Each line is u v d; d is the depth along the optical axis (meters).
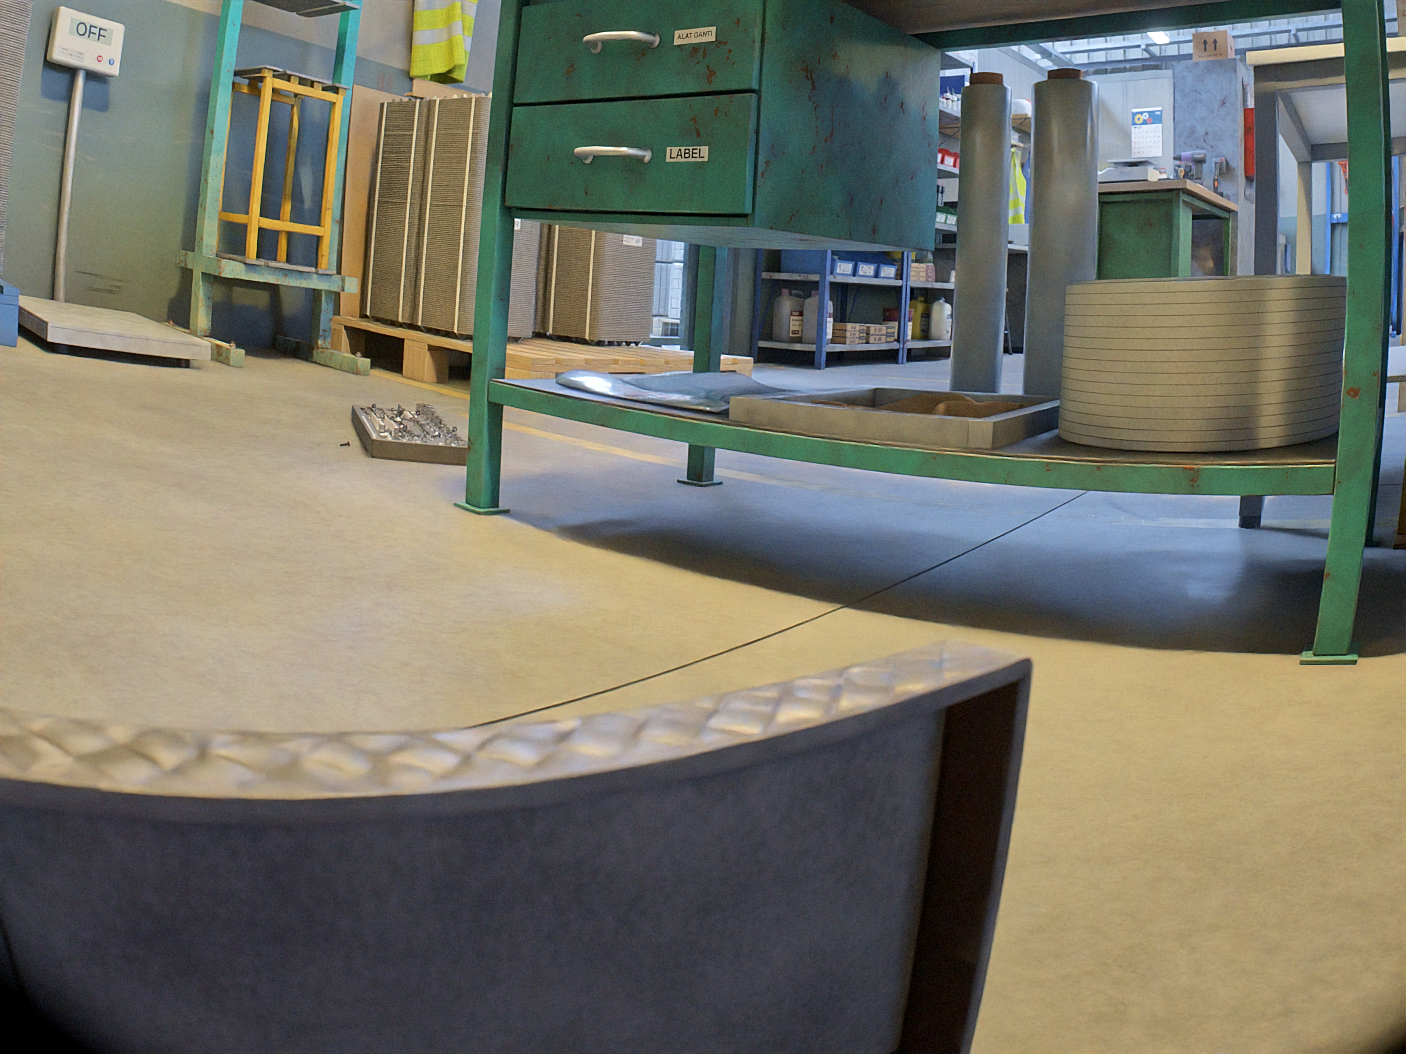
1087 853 0.523
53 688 0.558
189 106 3.292
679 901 0.220
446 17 4.152
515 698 0.792
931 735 0.283
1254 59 1.646
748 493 1.903
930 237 1.776
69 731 0.147
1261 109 1.630
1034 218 1.603
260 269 2.999
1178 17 1.629
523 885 0.198
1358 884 0.398
